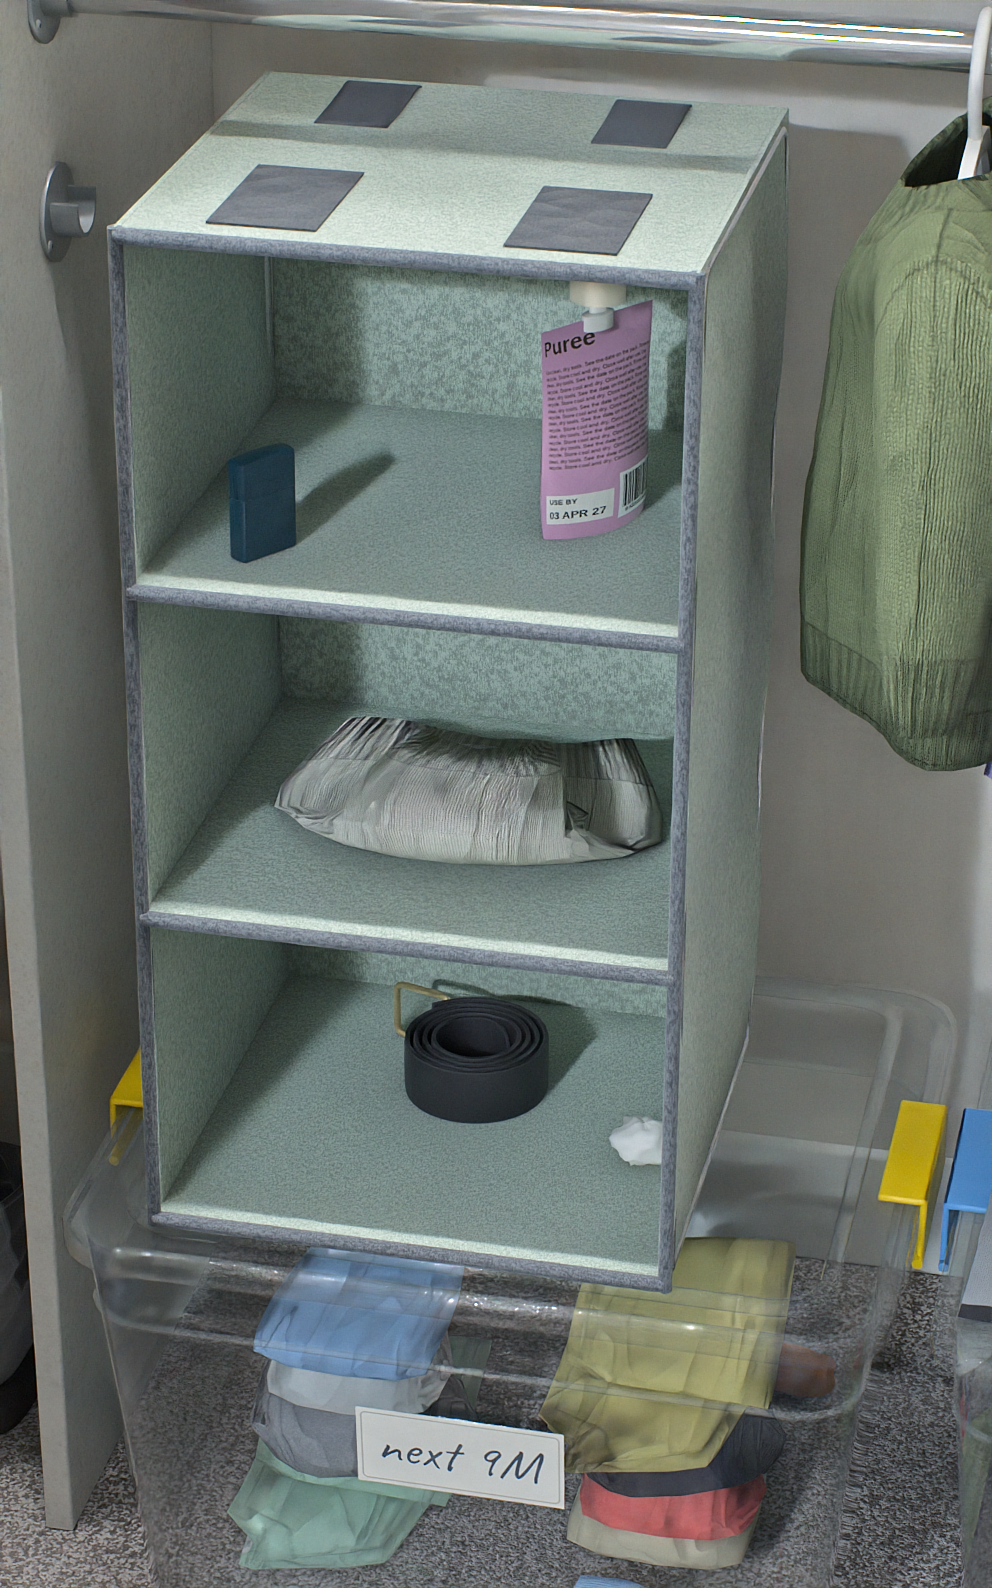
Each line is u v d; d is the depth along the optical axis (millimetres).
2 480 2017
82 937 2236
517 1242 2105
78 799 2200
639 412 2015
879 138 2240
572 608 1934
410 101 2064
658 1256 2069
